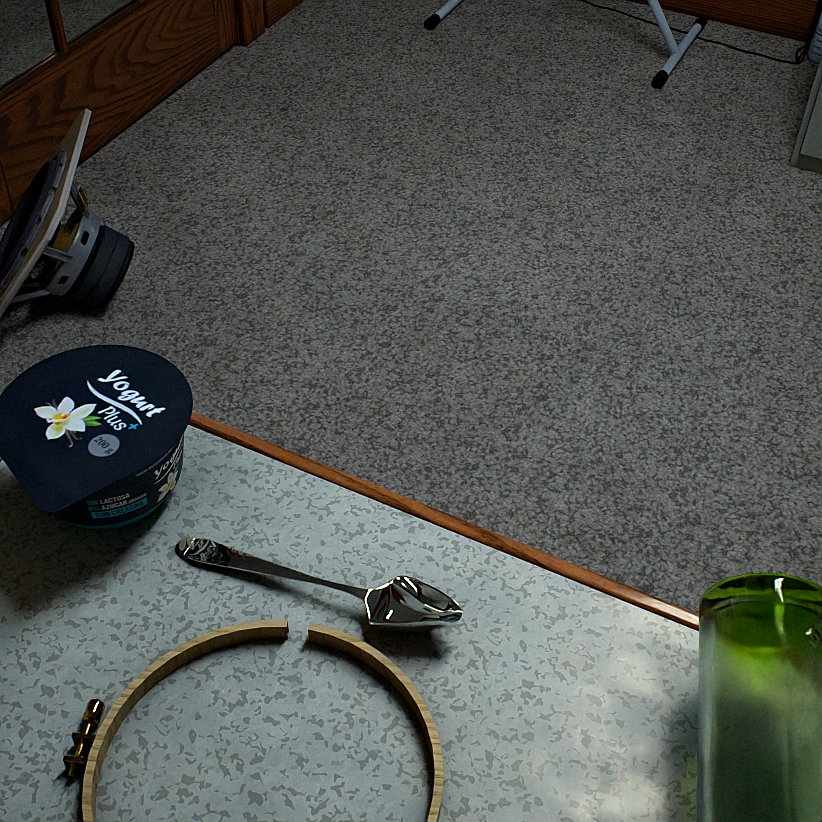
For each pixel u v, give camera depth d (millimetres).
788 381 2046
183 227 2335
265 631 582
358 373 2040
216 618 595
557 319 2154
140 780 531
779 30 2948
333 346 2089
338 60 2830
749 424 1968
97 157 2509
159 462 604
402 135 2594
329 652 582
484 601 606
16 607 598
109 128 2517
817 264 2287
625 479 1874
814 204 2433
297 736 549
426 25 2942
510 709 561
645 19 3012
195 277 2222
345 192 2433
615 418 1973
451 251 2295
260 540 631
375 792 529
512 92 2736
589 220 2378
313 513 646
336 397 1996
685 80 2791
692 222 2379
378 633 590
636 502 1840
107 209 2374
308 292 2197
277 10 2946
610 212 2399
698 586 1725
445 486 1857
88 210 2039
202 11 2680
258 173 2477
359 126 2618
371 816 521
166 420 611
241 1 2783
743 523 1813
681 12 3037
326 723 554
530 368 2058
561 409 1986
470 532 638
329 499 653
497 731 552
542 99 2716
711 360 2081
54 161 2020
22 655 577
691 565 1753
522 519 1811
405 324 2136
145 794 527
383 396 2000
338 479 664
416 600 596
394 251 2292
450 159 2529
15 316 2132
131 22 2463
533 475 1877
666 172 2508
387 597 599
